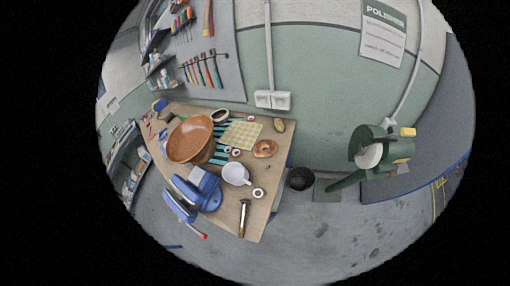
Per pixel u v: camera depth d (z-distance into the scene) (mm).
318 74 405
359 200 703
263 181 318
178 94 715
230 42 352
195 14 227
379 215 430
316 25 272
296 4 225
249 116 605
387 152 244
